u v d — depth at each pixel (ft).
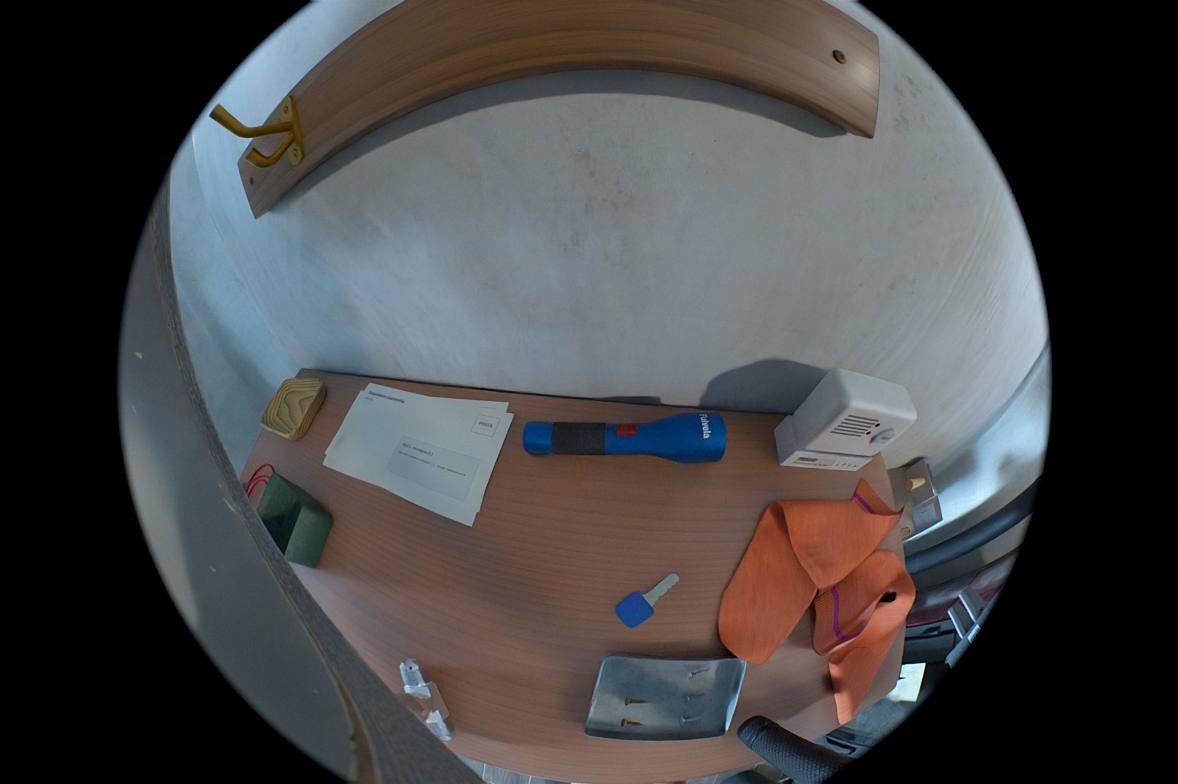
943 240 0.192
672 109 0.277
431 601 0.458
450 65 0.186
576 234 0.493
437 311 0.676
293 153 0.215
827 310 0.485
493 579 0.513
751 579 0.462
